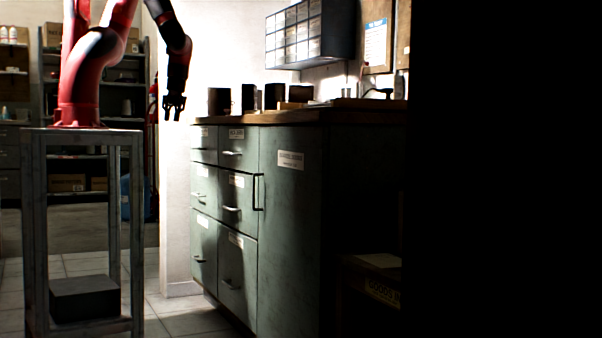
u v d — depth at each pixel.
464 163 1.025
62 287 2.131
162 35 2.125
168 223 2.820
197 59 2.808
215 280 2.441
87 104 2.072
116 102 6.759
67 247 4.009
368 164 1.577
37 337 1.940
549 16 1.077
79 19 2.058
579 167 0.802
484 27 1.015
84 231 4.622
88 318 2.081
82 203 6.279
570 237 1.156
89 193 6.309
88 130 1.965
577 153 0.805
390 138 1.599
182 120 2.803
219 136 2.342
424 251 1.005
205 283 2.583
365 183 1.578
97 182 6.395
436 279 1.022
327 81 2.644
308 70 2.821
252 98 2.338
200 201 2.631
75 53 2.042
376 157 1.586
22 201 2.186
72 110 2.052
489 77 1.030
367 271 1.372
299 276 1.668
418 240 0.983
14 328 2.407
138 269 2.103
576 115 1.131
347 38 2.383
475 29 1.007
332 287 1.563
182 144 2.813
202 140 2.575
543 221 1.120
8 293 2.902
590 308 1.200
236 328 2.418
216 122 2.320
